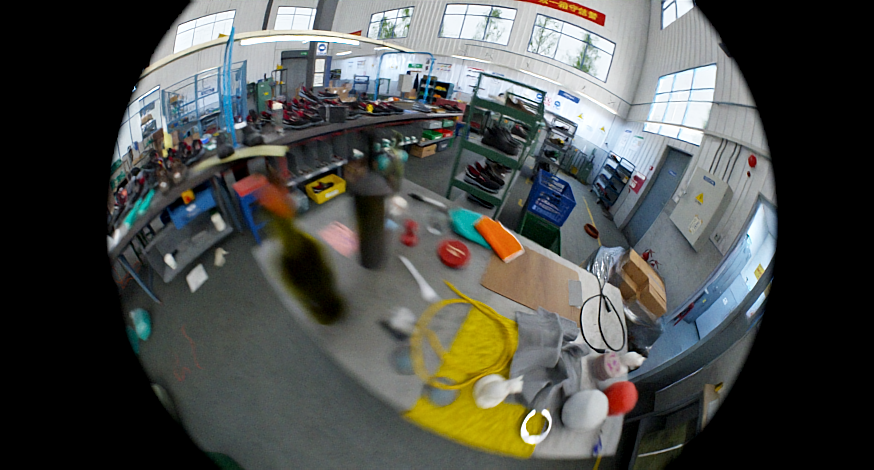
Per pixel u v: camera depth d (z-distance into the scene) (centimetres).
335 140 160.9
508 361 28.9
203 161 53.9
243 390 33.3
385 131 207.2
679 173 131.7
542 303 41.9
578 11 214.7
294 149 130.6
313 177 194.4
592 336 34.9
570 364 28.9
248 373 42.9
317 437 35.0
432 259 47.2
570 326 36.9
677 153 135.5
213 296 60.4
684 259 94.9
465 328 34.2
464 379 26.0
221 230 75.4
